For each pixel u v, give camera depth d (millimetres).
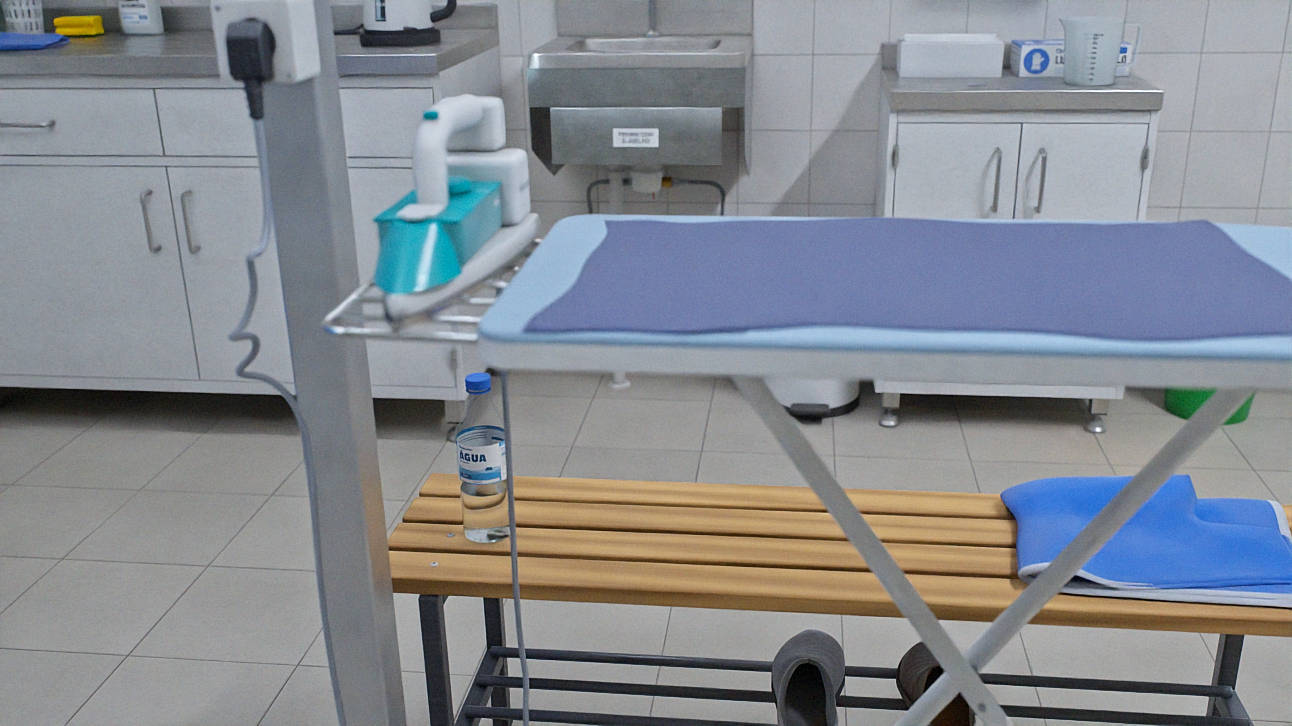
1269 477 2651
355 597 1328
